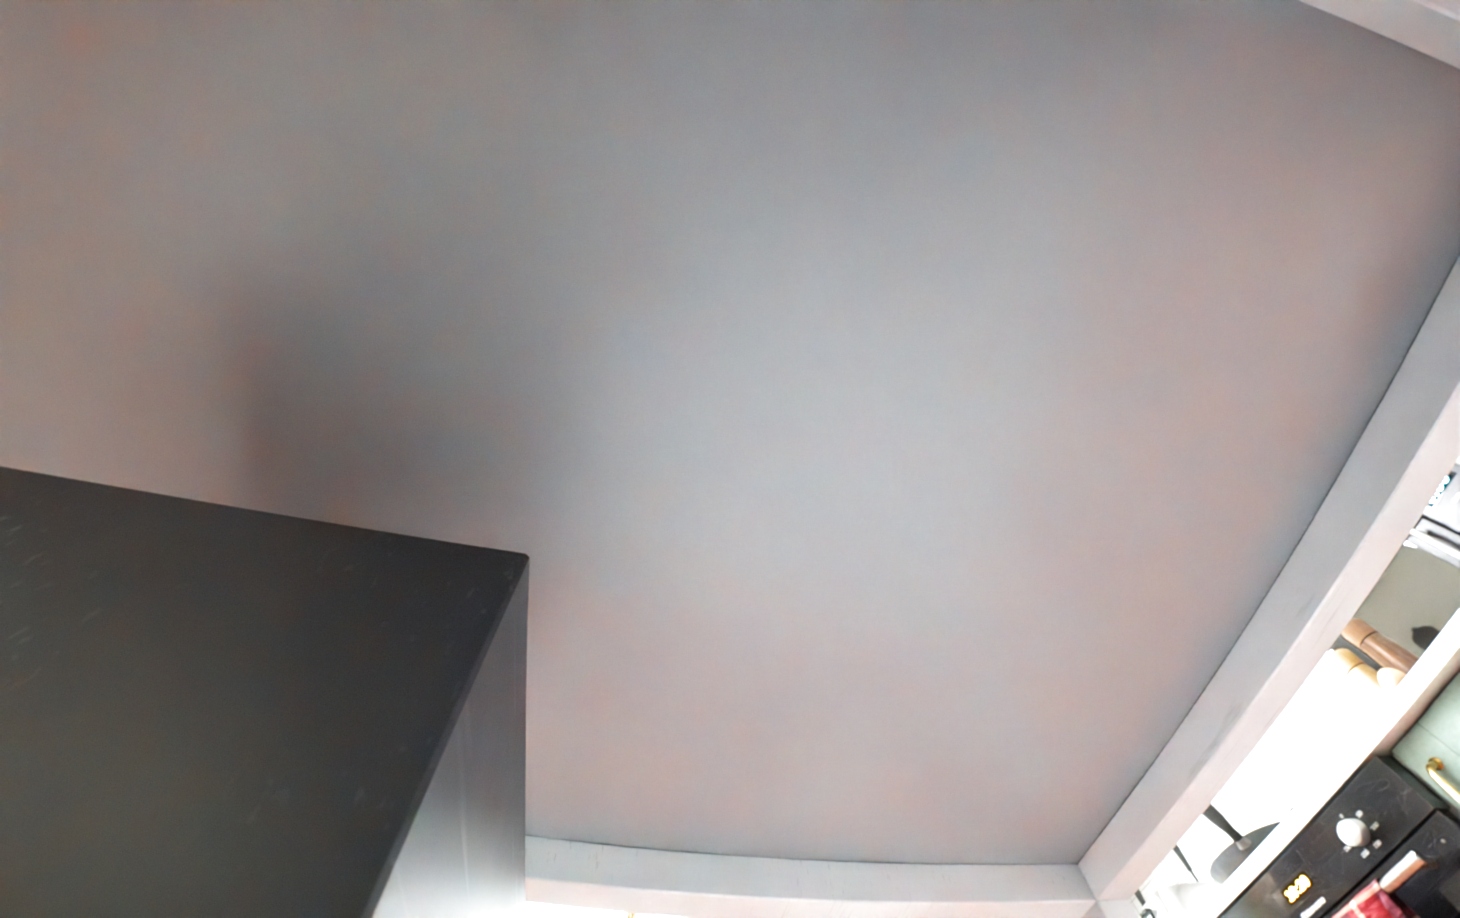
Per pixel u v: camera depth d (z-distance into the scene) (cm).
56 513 17.8
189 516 19.2
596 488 40.0
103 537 17.3
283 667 14.5
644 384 37.2
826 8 29.1
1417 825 75.8
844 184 32.7
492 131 31.1
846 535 41.9
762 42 29.7
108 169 30.7
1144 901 173.3
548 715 48.5
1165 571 44.3
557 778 51.8
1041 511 41.6
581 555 42.1
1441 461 36.1
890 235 33.9
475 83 30.0
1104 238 34.0
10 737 10.9
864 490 40.5
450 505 40.3
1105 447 39.7
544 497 40.2
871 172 32.4
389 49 29.1
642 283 34.7
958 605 44.8
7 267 32.6
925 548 42.6
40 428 37.1
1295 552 43.8
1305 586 42.5
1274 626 44.5
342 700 14.0
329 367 36.1
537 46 29.4
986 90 30.7
